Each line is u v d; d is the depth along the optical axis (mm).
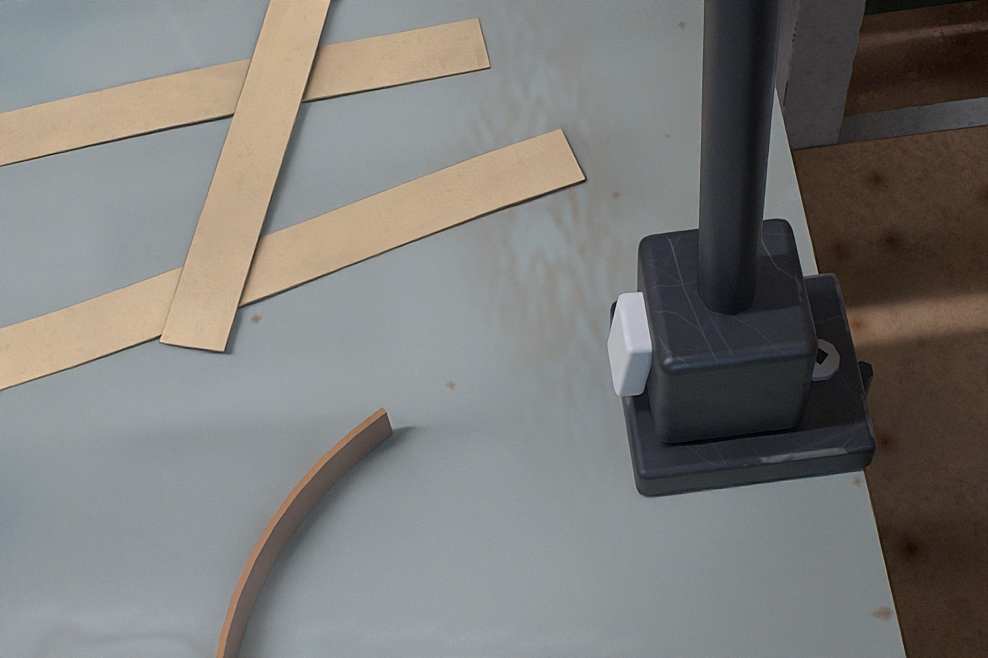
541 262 397
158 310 398
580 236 400
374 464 377
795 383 337
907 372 987
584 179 405
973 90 1311
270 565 366
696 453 359
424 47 428
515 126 416
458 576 363
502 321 391
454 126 417
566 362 385
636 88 418
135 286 402
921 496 951
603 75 421
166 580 368
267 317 397
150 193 416
